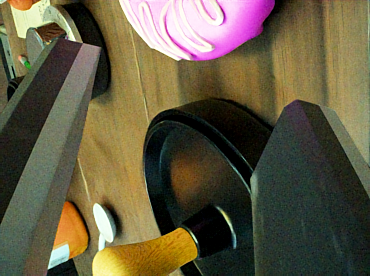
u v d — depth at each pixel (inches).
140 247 9.36
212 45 7.61
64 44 3.10
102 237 19.91
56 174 2.05
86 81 2.73
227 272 10.81
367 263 2.05
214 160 9.54
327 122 3.23
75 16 13.82
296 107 3.36
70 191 23.92
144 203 15.93
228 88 9.79
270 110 8.93
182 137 10.30
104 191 19.12
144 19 8.51
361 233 2.20
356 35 6.68
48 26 13.94
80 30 13.65
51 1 16.69
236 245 10.02
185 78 11.02
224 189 9.62
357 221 2.28
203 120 8.93
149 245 9.47
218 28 7.31
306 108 3.33
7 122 2.16
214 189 9.95
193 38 7.70
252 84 9.10
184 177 10.88
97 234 22.56
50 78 2.64
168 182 11.68
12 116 2.21
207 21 7.25
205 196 10.38
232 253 10.29
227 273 10.83
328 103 7.64
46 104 2.39
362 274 2.02
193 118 9.20
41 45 13.60
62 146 2.13
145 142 11.04
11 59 69.37
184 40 7.91
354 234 2.22
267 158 3.53
